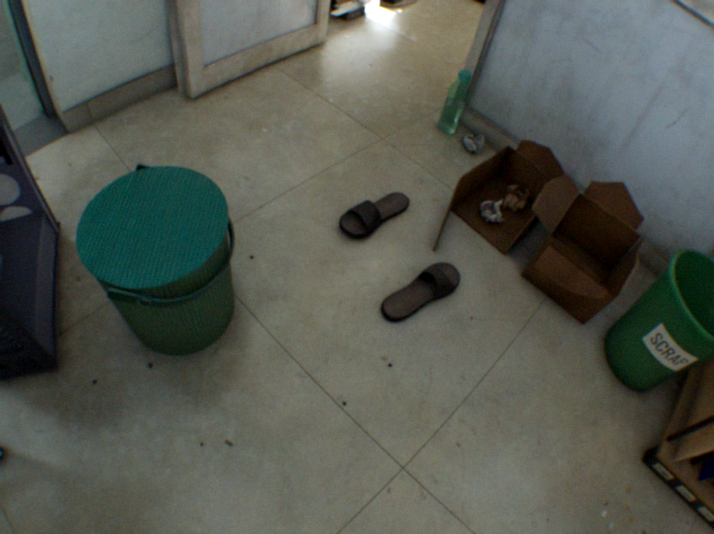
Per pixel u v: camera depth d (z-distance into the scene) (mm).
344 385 1003
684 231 1224
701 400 952
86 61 1258
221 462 856
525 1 1224
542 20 1223
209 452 865
